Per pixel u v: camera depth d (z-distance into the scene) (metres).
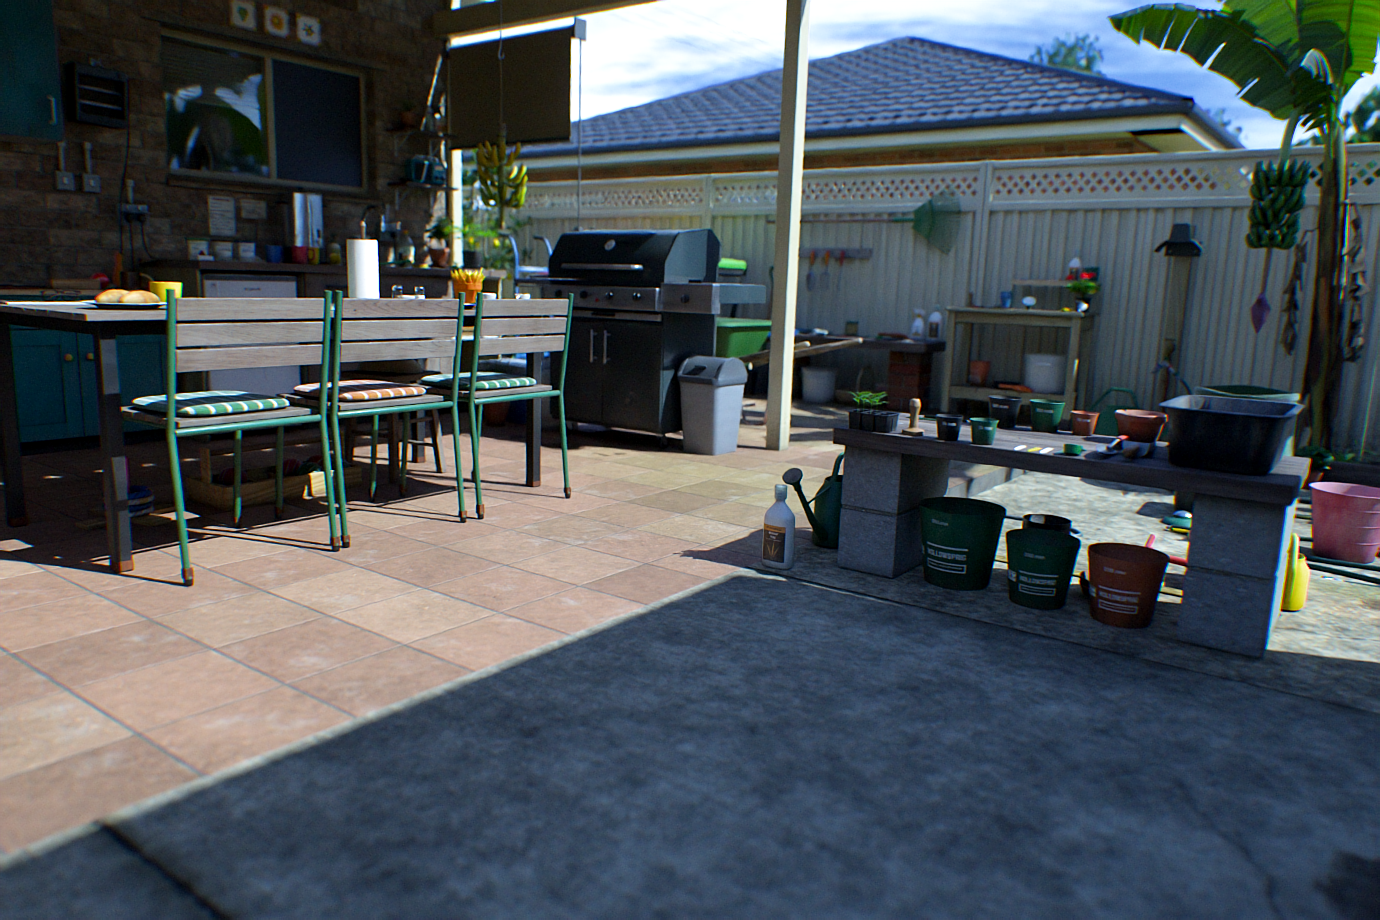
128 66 4.926
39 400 4.406
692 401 4.969
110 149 4.910
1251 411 2.645
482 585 2.787
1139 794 1.730
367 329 3.085
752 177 7.922
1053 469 2.569
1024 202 6.664
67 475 4.060
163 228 5.168
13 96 4.320
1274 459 2.396
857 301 7.532
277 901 1.366
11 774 1.684
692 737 1.896
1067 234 6.554
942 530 2.842
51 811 1.573
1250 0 5.449
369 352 3.113
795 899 1.406
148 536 3.185
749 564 3.074
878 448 2.864
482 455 4.792
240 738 1.837
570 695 2.070
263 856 1.470
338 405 3.114
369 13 5.969
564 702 2.035
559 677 2.162
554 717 1.965
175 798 1.623
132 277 4.759
